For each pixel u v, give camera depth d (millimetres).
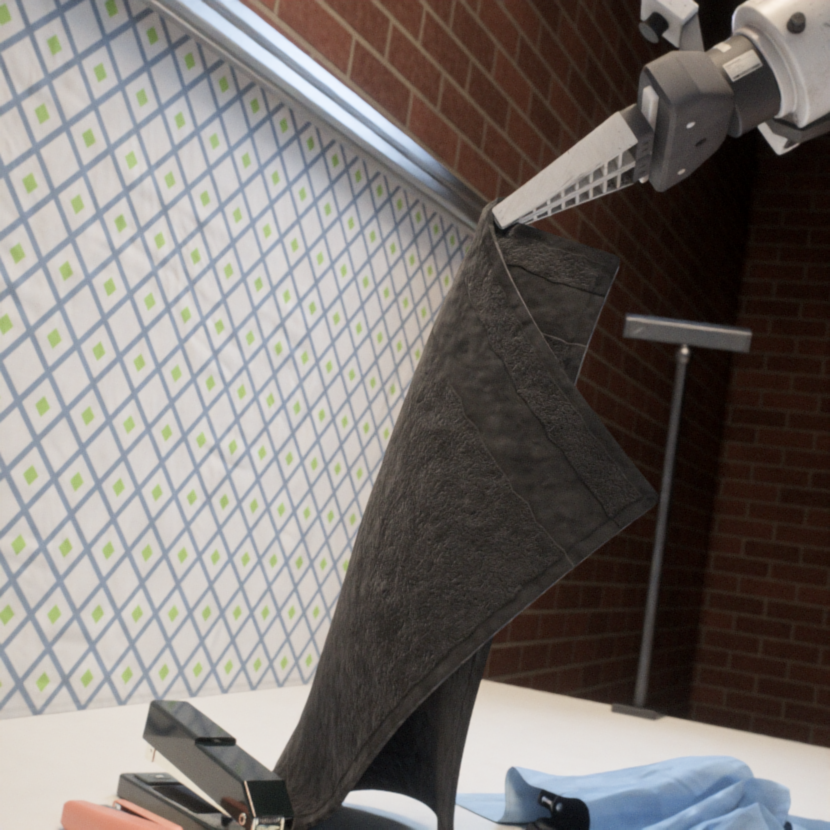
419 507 763
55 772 867
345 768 761
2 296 978
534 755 1216
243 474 1312
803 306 4999
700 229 4314
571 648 3343
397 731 878
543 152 2759
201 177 1198
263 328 1321
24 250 995
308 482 1437
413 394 796
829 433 4892
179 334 1189
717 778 904
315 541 1464
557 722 1464
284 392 1371
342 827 830
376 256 1536
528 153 2672
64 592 1075
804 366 4965
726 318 4907
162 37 1125
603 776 891
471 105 2362
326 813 767
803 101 784
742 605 4930
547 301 775
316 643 1489
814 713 4770
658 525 1657
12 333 991
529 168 2686
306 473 1431
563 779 890
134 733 1041
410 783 876
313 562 1465
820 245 5007
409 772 875
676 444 1665
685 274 4168
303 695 1387
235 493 1302
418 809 914
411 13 2089
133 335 1127
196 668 1267
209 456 1253
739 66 780
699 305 4420
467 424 764
